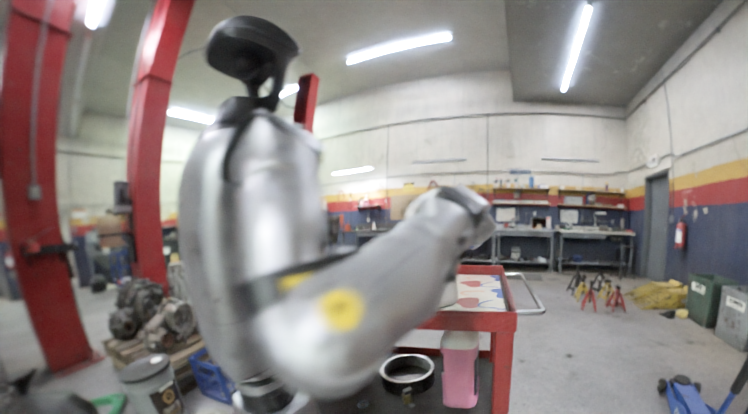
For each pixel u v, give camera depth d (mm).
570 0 2023
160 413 553
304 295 104
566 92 4550
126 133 2571
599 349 1906
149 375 541
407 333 132
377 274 134
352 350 103
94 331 942
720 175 2170
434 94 5482
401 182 5990
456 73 5267
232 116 189
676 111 2868
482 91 5295
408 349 978
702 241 2642
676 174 3174
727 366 1333
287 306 100
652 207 4285
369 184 6139
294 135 160
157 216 1481
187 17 1058
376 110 5778
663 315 2501
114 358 698
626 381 1432
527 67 3759
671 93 2879
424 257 161
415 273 150
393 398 696
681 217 3010
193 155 148
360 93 5762
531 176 5287
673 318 2399
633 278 4538
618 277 4647
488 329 443
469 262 6036
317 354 96
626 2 1820
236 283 184
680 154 2943
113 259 2593
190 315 1087
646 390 1302
